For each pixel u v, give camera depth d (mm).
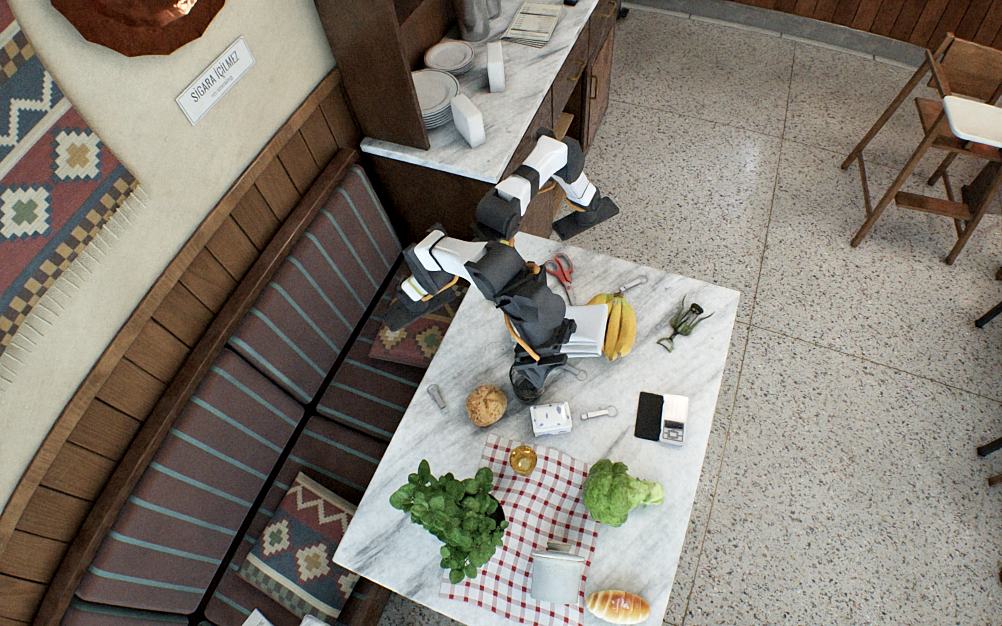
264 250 1348
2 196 696
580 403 1250
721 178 2569
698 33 3191
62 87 752
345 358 1687
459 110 1456
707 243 2378
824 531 1741
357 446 1535
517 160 1598
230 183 1174
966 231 2085
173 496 1154
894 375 2003
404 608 1715
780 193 2500
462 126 1498
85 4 716
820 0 2904
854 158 2466
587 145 2513
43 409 875
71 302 883
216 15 989
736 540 1754
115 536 1028
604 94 2535
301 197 1424
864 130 2693
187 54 959
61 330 877
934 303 2149
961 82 1880
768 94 2868
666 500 1127
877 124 2241
